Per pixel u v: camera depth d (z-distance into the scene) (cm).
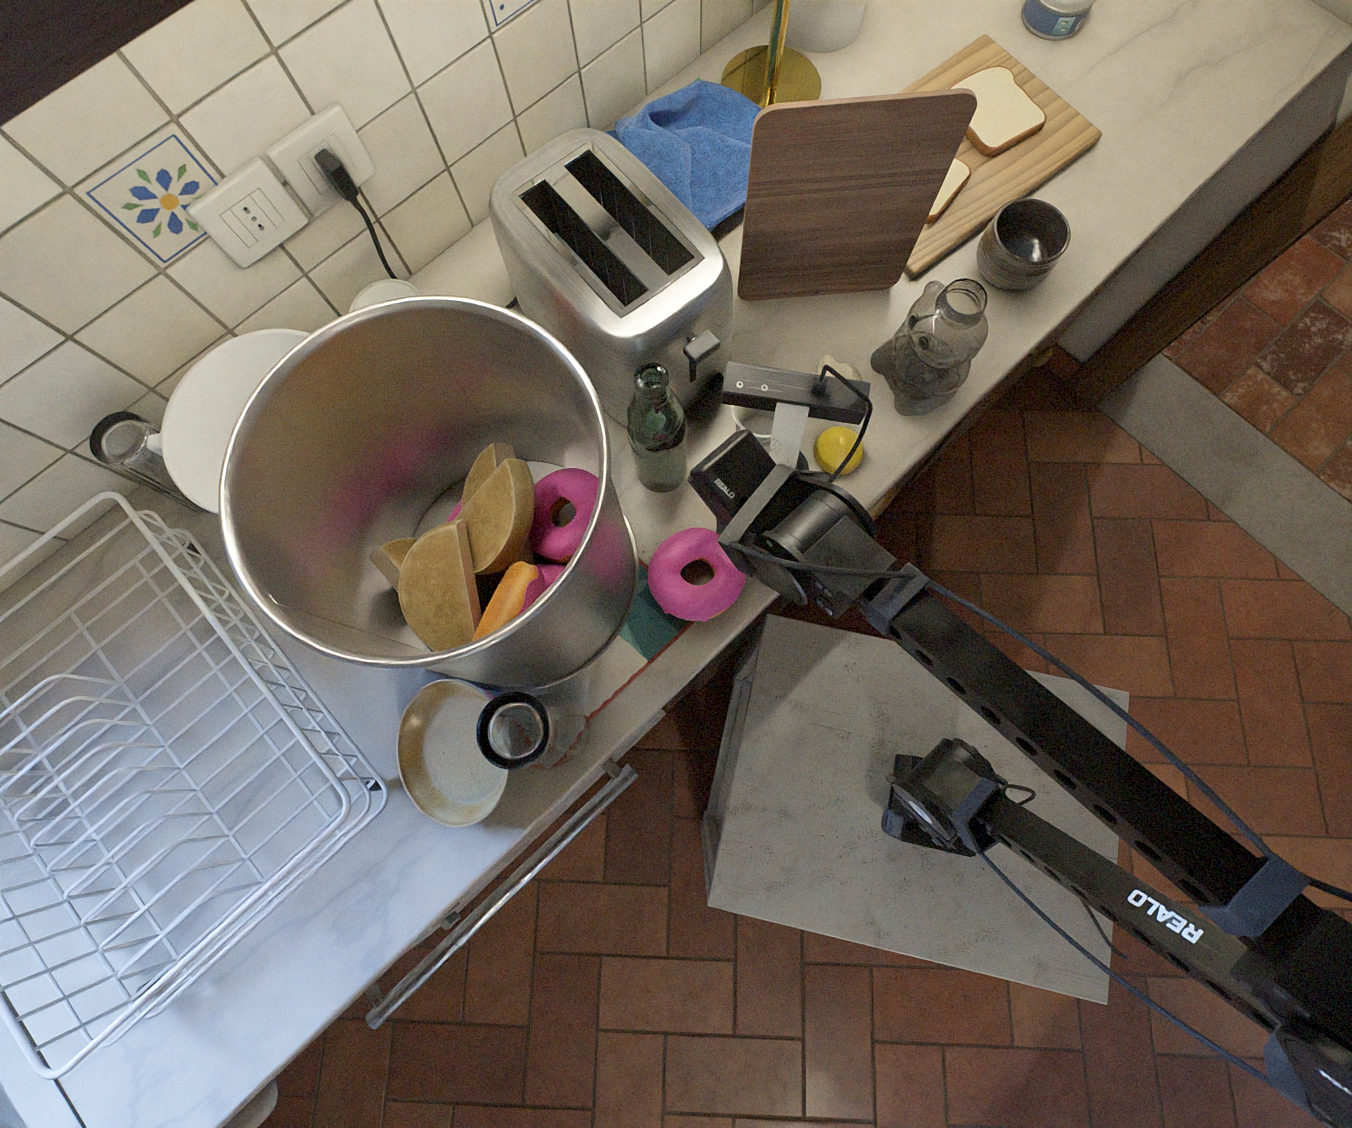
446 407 67.1
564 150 70.5
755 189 69.1
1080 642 165.2
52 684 74.9
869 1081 143.9
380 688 76.4
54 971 70.0
